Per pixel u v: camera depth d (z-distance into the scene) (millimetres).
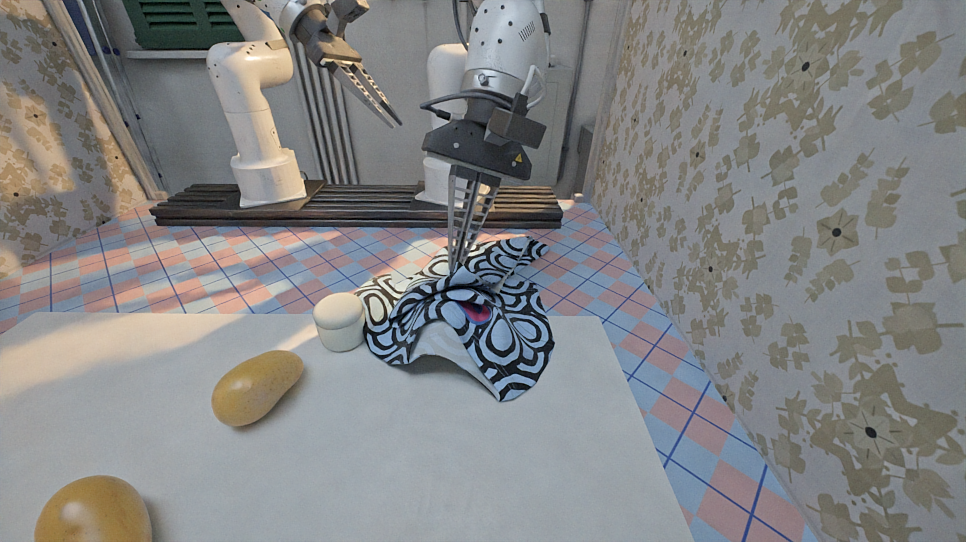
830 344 284
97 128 738
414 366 442
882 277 248
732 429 376
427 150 383
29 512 300
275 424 374
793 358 317
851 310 268
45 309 522
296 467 337
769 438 342
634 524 301
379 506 311
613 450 355
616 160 715
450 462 344
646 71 592
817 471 293
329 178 1676
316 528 296
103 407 387
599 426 377
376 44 1391
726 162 404
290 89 1479
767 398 345
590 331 496
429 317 418
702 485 328
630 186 651
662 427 377
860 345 262
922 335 224
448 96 360
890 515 240
